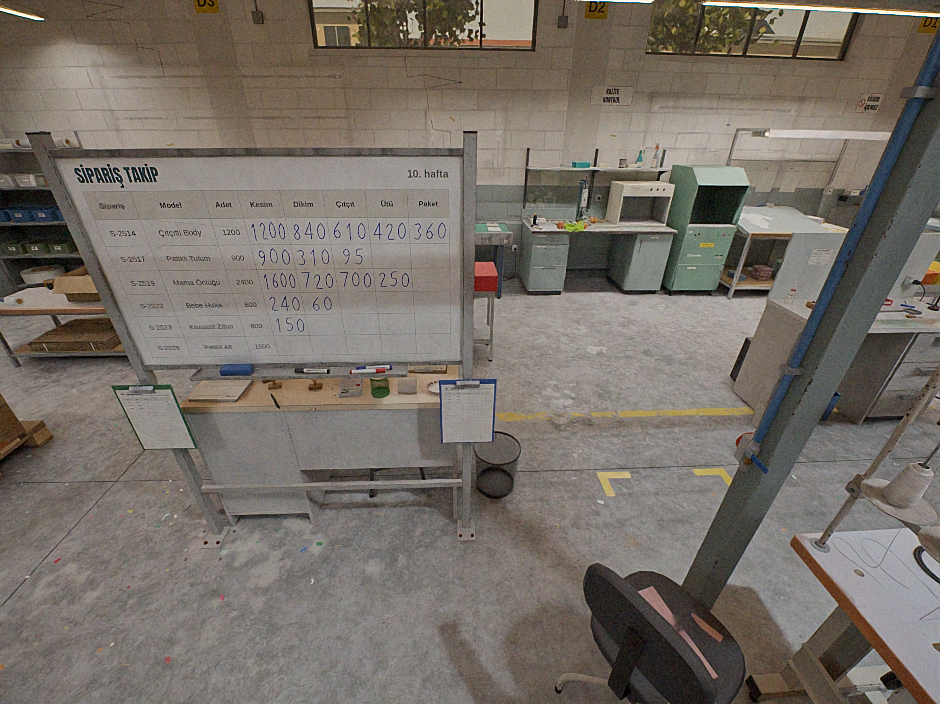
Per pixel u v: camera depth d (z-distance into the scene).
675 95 4.493
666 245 4.639
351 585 1.770
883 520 2.073
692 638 1.144
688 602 1.232
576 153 4.748
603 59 4.297
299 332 1.461
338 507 2.139
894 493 0.886
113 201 1.214
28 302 3.212
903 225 0.748
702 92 4.489
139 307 1.386
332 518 2.078
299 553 1.902
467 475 1.844
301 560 1.871
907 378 2.561
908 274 2.702
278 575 1.806
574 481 2.311
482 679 1.465
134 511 2.098
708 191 4.949
